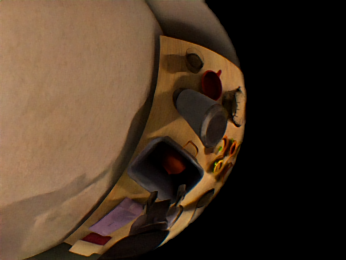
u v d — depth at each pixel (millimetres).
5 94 132
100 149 291
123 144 392
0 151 146
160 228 52
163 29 481
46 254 660
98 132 258
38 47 137
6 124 142
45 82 154
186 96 251
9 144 150
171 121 364
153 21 374
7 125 142
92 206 520
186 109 232
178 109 293
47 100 163
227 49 161
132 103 334
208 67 246
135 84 317
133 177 318
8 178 164
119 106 284
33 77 144
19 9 113
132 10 245
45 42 140
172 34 482
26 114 152
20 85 138
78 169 262
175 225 187
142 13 290
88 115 220
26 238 285
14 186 174
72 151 225
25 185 186
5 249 260
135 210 354
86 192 357
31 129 161
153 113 408
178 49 322
